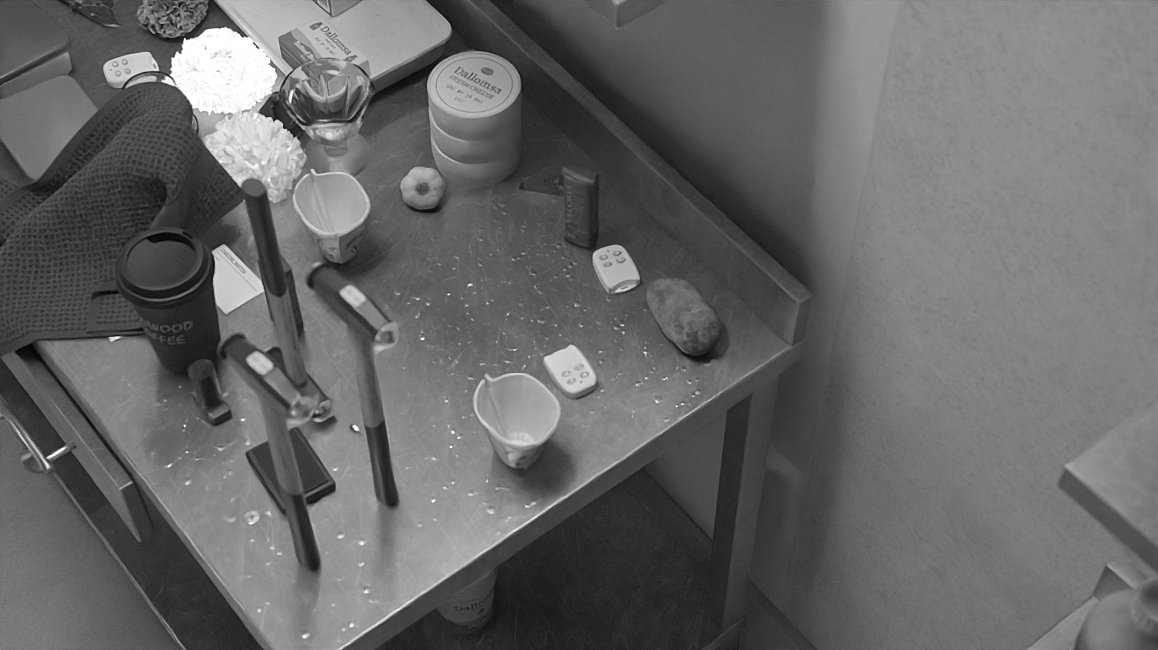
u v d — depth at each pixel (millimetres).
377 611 1705
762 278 1871
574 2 2051
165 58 2162
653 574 2455
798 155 1824
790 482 2238
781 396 2135
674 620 2412
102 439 1882
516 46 2070
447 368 1880
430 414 1844
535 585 2444
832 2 1642
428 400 1855
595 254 1959
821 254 1888
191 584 2447
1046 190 1531
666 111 2004
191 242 1785
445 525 1763
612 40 2023
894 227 1748
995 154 1562
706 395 1859
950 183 1637
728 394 1869
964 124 1576
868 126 1696
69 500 2786
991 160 1571
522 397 1789
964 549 1966
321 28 2133
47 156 1990
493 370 1879
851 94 1692
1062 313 1602
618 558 2470
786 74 1765
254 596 1716
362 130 2091
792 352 1905
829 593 2314
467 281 1953
